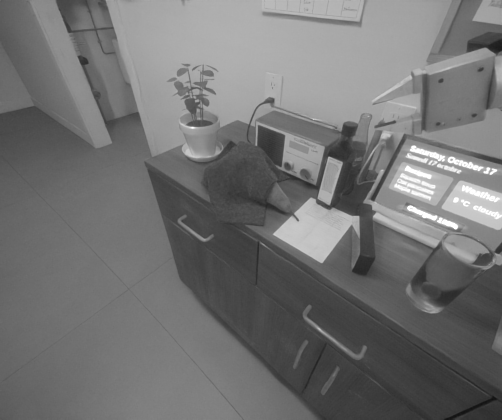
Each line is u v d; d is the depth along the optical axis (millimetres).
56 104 2615
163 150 1655
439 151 541
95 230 1713
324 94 789
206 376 1113
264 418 1016
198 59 1060
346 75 725
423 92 407
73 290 1398
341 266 539
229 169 668
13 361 1155
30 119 2885
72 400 1055
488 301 492
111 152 2437
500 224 516
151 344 1202
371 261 491
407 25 597
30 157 2336
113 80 2797
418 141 557
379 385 588
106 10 2506
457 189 540
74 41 2174
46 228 1721
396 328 463
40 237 1665
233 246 719
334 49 714
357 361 597
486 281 523
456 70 372
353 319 530
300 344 747
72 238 1661
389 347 501
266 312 793
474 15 518
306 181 745
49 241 1642
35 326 1263
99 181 2104
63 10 2293
